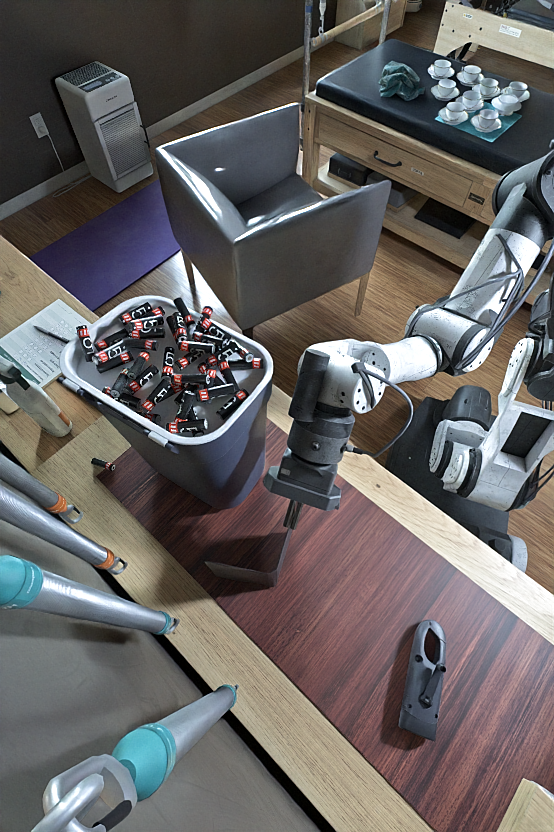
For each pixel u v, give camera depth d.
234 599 0.755
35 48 2.273
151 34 2.661
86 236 2.535
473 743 0.654
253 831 0.409
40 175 2.659
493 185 1.862
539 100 2.025
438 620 0.737
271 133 1.847
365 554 0.791
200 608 0.751
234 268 1.518
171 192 1.740
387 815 0.616
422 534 0.811
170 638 0.728
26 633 0.349
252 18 3.107
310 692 0.687
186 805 0.338
